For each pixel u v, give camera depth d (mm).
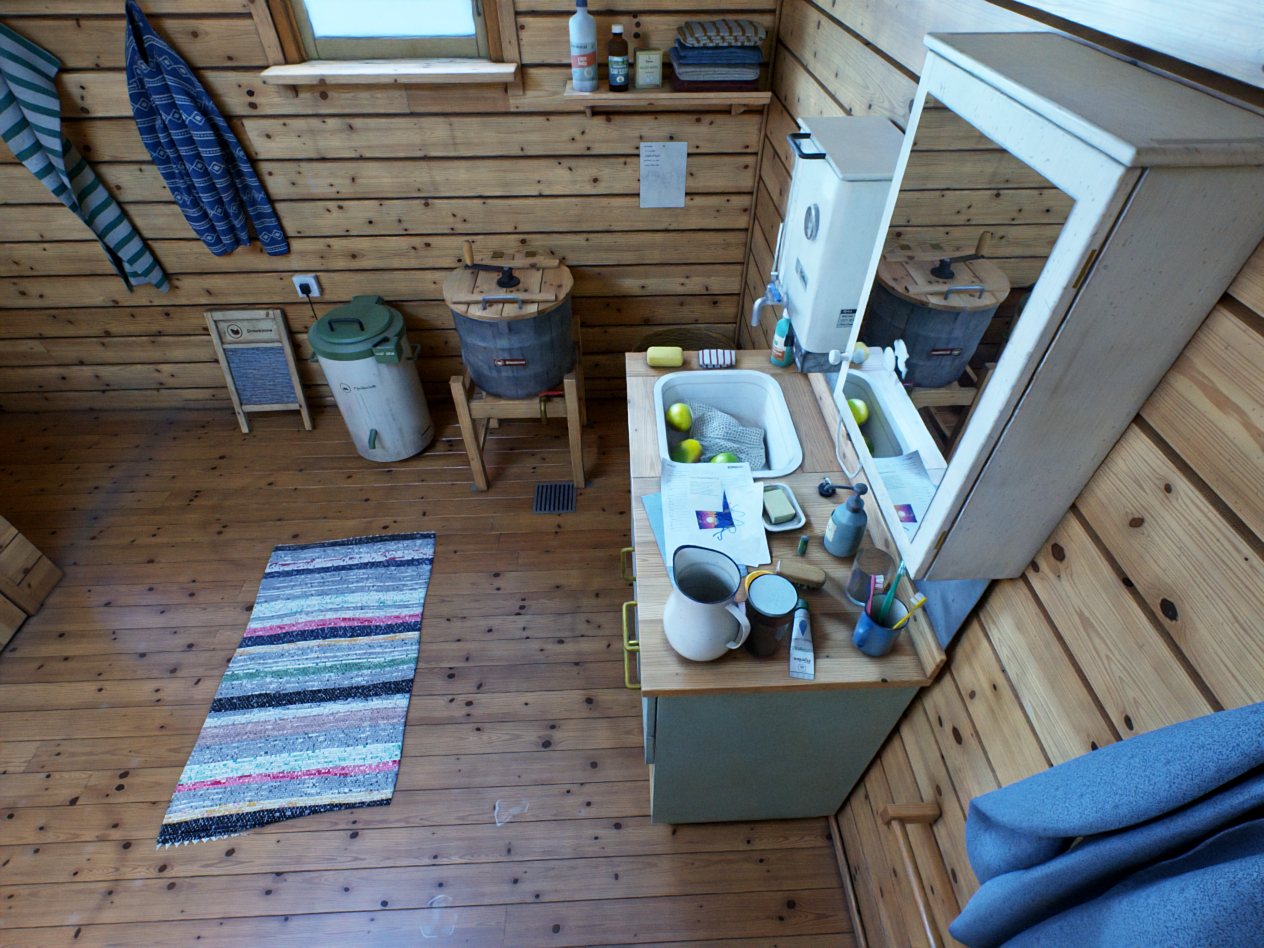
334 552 2357
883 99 1263
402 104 2127
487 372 2224
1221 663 582
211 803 1735
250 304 2631
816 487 1420
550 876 1616
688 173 2324
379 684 1983
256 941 1519
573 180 2324
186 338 2719
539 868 1629
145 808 1730
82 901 1577
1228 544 572
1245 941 445
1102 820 542
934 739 1132
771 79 2107
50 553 2360
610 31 2007
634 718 1911
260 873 1623
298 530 2441
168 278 2525
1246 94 551
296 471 2673
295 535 2423
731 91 1959
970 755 1013
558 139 2224
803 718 1216
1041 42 734
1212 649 591
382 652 2063
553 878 1613
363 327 2307
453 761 1820
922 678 1091
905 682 1094
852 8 1408
